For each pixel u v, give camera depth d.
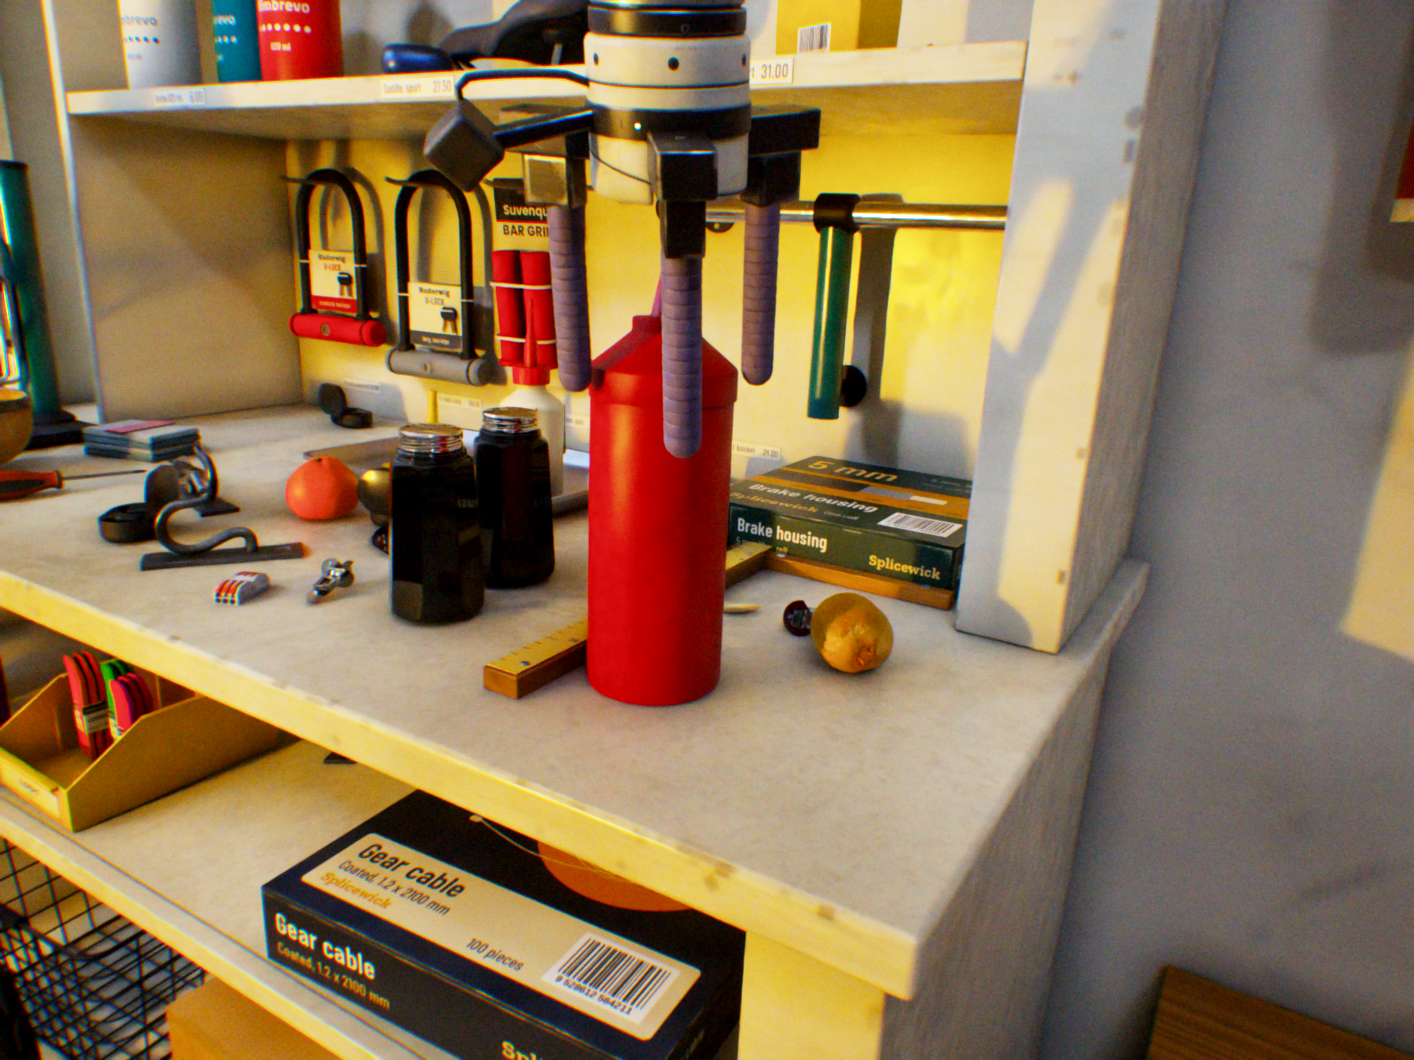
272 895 0.706
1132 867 0.938
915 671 0.603
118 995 1.071
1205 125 0.767
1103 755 0.928
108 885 0.798
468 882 0.724
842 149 0.911
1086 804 0.947
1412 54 0.697
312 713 0.532
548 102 0.777
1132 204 0.561
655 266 1.043
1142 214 0.596
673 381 0.412
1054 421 0.604
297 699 0.537
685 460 0.502
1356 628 0.796
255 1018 0.924
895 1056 0.453
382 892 0.709
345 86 0.848
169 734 0.917
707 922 0.695
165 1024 1.207
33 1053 0.860
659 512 0.507
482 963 0.645
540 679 0.553
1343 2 0.710
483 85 0.772
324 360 1.348
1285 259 0.764
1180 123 0.657
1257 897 0.885
